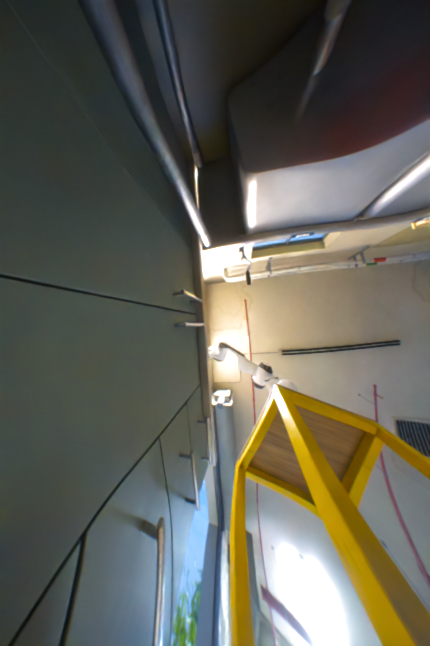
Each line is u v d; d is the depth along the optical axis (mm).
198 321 570
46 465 97
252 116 317
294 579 2160
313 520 2128
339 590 2007
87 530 118
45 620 100
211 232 622
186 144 588
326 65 272
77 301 149
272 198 377
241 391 2779
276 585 2228
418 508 1817
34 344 104
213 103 445
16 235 95
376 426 318
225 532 2529
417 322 1965
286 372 2578
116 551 140
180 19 335
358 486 315
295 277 2671
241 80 403
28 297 102
